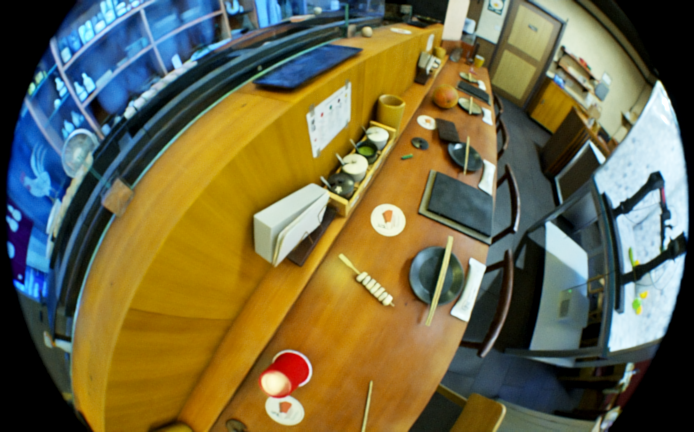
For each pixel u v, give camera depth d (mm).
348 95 399
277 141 281
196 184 197
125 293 122
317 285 451
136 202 186
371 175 555
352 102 435
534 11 914
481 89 1032
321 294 441
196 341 255
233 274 316
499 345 879
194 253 213
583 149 1001
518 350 717
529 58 1662
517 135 1988
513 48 1735
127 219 171
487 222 511
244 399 290
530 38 1366
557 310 733
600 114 1056
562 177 1409
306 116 313
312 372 347
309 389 324
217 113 274
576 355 281
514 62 1919
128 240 156
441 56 1021
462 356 884
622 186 374
